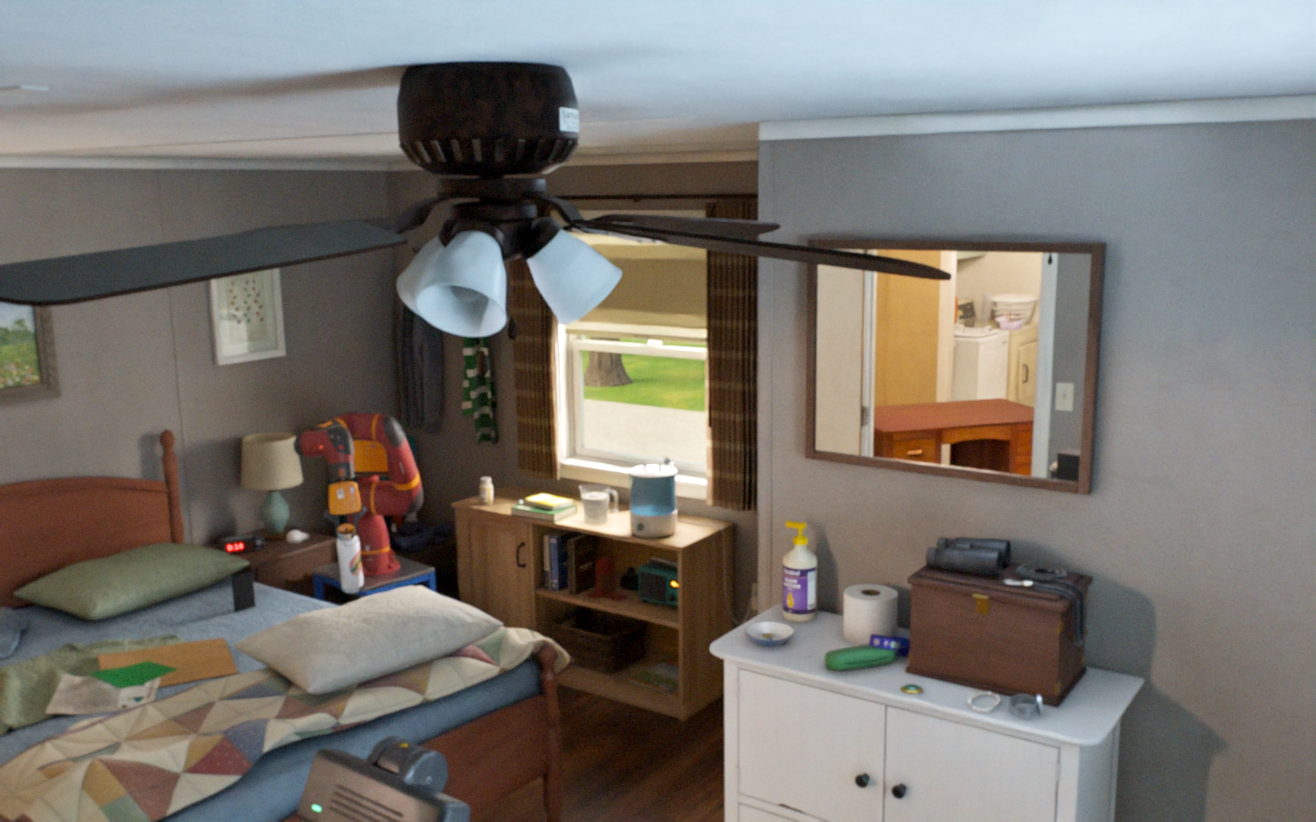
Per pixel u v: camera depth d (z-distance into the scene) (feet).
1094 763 7.489
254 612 13.601
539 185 4.838
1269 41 4.228
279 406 17.084
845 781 7.994
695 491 16.037
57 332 14.283
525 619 16.517
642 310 16.178
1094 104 7.397
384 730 10.616
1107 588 7.860
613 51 4.279
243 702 10.698
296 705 10.615
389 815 4.019
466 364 17.551
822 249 3.775
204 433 16.100
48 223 14.066
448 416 18.540
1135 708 7.886
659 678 15.787
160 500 15.418
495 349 17.740
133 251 3.889
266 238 4.206
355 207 17.888
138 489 15.120
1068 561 7.979
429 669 11.372
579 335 17.202
